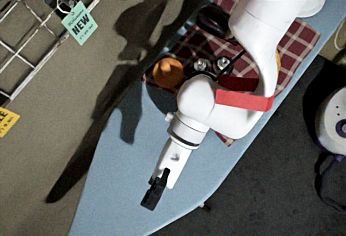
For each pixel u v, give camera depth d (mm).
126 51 959
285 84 939
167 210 895
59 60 745
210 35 1015
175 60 989
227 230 1680
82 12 595
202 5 1047
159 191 659
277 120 1792
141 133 964
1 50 600
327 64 1834
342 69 1814
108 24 813
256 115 552
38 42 661
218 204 1720
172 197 902
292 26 984
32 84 720
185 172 915
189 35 1025
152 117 972
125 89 1100
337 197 1647
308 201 1661
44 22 613
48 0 585
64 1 529
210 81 582
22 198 977
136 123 974
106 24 806
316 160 1708
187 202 893
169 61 991
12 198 931
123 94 1110
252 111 558
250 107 548
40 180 1000
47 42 681
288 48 967
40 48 675
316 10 974
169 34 1122
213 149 921
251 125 564
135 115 981
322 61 1843
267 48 500
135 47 987
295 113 1788
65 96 846
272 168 1729
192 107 567
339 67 1820
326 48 1704
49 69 736
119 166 947
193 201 891
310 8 971
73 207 1355
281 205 1675
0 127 600
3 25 572
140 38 980
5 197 899
